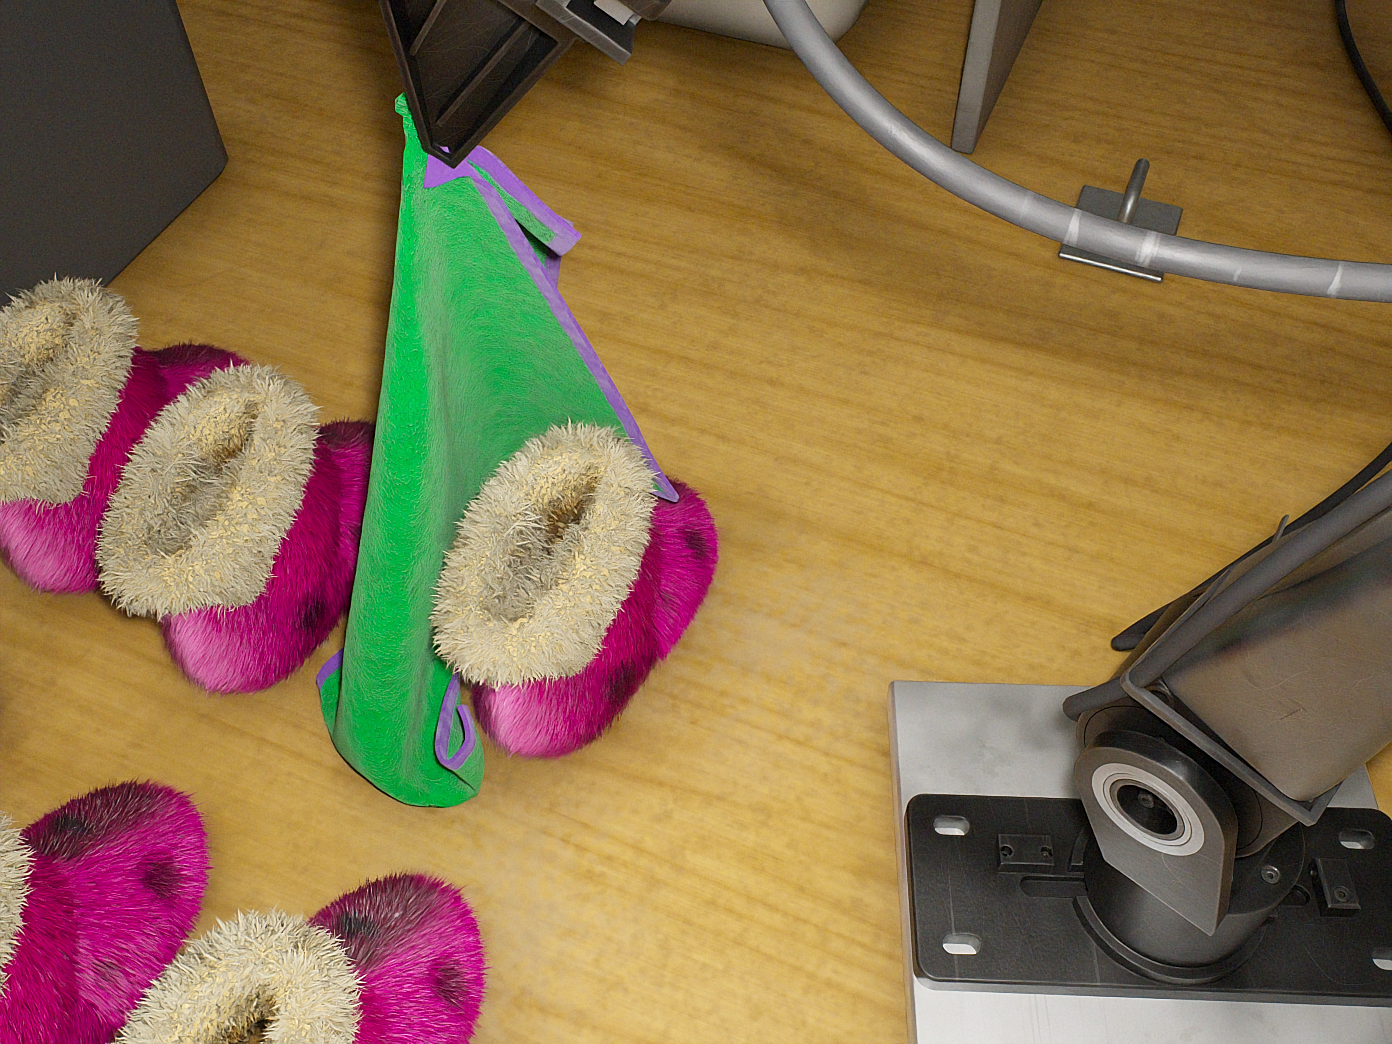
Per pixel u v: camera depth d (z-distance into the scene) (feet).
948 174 0.729
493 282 1.552
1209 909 1.356
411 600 1.629
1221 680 1.193
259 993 1.281
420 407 1.501
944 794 1.718
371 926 1.537
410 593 1.623
